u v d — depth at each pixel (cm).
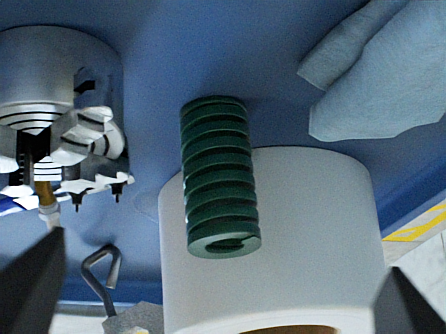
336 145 46.4
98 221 54.8
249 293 42.0
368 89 32.8
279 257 42.6
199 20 33.5
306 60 36.3
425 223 298.9
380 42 31.4
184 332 44.5
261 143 45.4
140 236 58.4
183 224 46.4
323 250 43.2
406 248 327.2
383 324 10.5
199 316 43.2
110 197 51.0
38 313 9.6
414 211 52.2
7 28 32.6
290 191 44.4
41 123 32.4
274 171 44.9
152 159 46.1
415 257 327.0
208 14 33.2
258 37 35.1
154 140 43.9
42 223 54.3
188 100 40.0
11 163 32.2
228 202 37.8
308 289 41.9
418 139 46.6
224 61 36.8
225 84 38.8
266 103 40.9
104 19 32.8
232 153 38.4
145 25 33.5
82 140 31.9
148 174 48.1
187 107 40.1
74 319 394.4
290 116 42.5
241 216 37.1
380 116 33.5
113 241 58.9
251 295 41.9
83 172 34.6
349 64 34.7
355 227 45.3
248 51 36.1
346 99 33.9
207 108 39.4
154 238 59.0
